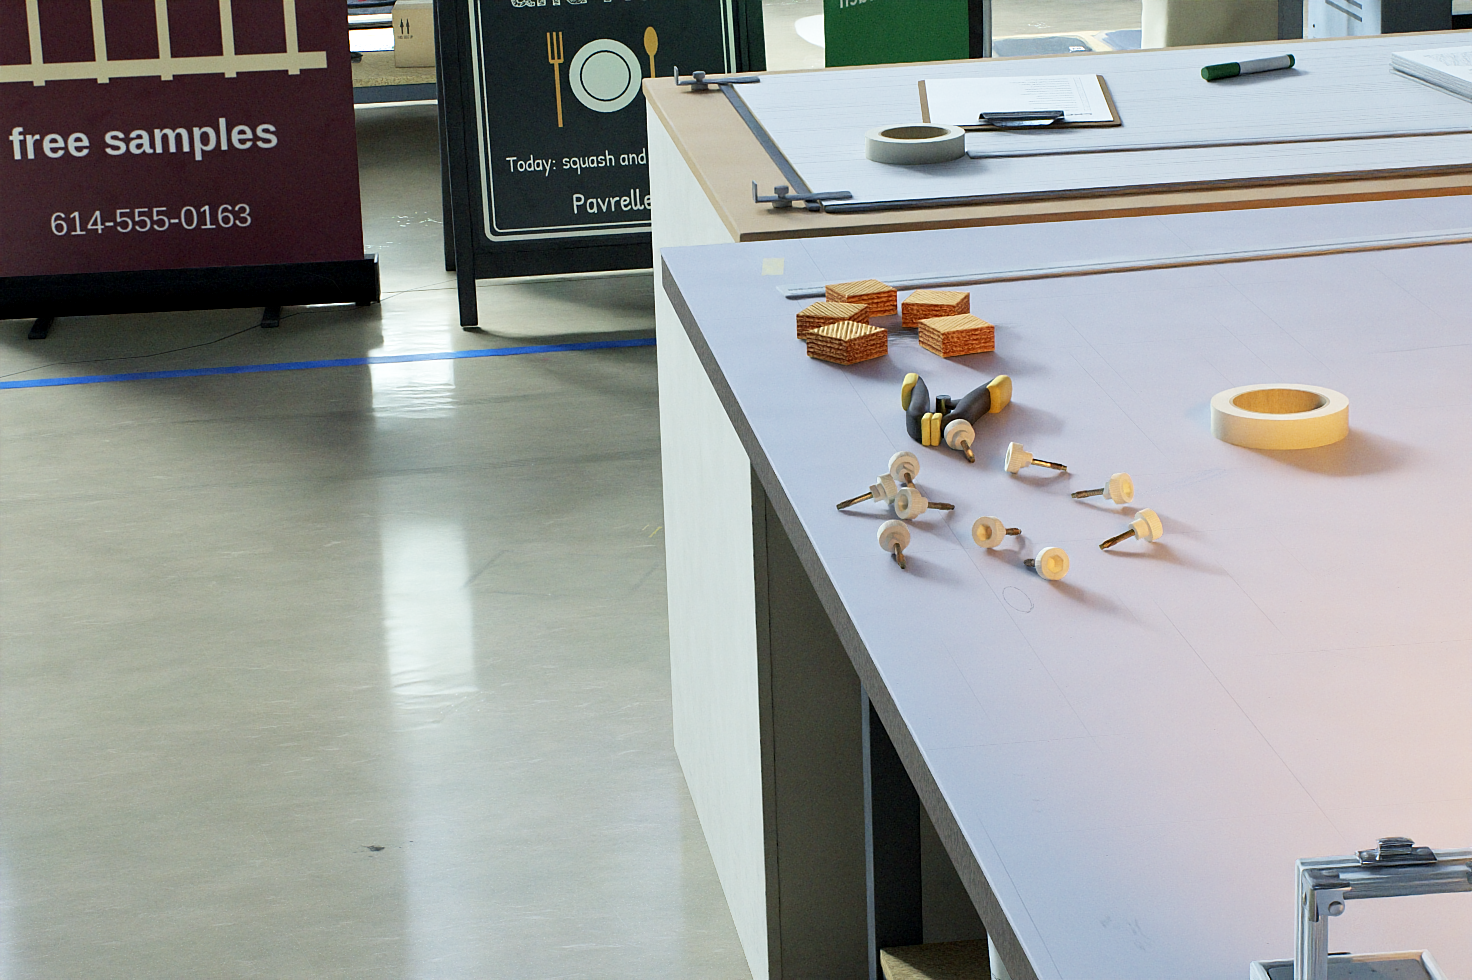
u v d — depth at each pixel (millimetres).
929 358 3297
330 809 4755
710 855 4560
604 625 5425
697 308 3507
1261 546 2737
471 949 4310
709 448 4249
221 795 4817
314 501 6090
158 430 6547
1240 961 2026
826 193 3939
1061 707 2421
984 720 2403
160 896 4498
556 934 4343
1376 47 4678
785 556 3919
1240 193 3909
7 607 5607
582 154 7206
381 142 9014
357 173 7317
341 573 5710
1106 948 2048
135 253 7334
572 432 6439
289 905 4456
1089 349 3307
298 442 6439
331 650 5360
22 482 6259
